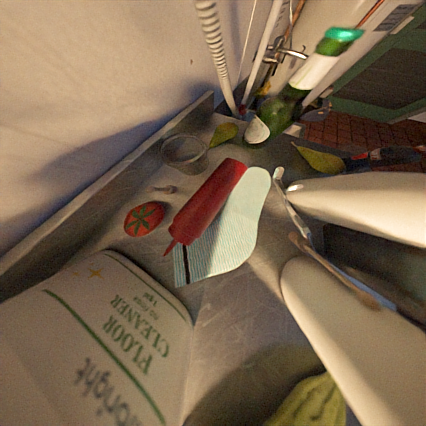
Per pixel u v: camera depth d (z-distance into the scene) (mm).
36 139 109
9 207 118
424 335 88
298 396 122
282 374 137
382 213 110
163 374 99
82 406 73
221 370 137
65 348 88
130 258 189
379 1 574
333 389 125
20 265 128
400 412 67
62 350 87
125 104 162
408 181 107
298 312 138
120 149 193
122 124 174
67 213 146
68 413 69
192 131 331
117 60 130
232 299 168
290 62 995
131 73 149
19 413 64
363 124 1572
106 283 140
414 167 1214
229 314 160
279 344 148
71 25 94
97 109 138
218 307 163
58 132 120
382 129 1525
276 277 181
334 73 960
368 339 90
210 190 206
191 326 147
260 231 214
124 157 209
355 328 97
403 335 87
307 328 125
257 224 217
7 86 84
